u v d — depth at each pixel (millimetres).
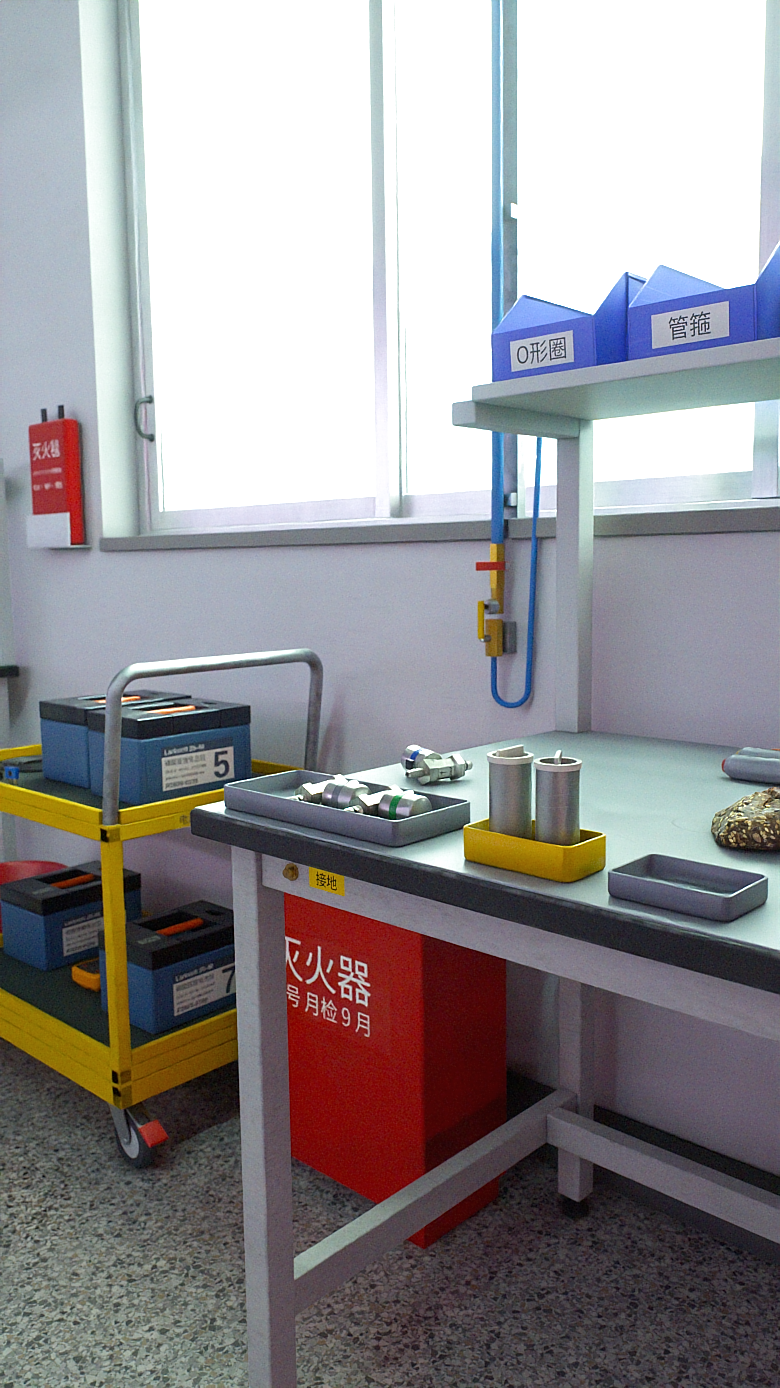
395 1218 1317
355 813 978
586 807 1096
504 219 1659
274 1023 1139
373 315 2026
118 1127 1788
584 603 1549
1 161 2693
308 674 2091
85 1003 1974
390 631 1929
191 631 2340
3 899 2207
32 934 2143
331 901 1038
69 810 1738
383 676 1952
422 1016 1509
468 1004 1583
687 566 1518
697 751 1406
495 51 1614
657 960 751
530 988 1788
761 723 1465
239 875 1122
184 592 2343
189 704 1950
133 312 2540
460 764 1228
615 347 1253
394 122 1980
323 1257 1235
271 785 1160
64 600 2694
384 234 1988
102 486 2531
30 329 2677
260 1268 1166
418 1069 1521
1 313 2768
